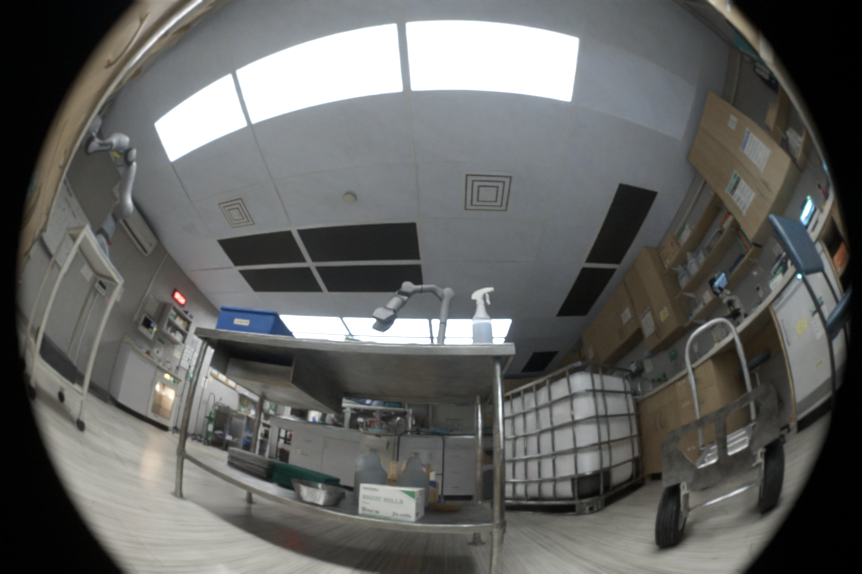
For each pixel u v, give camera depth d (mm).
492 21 1135
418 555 850
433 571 662
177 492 593
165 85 1040
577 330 4358
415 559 794
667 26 687
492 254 3014
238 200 2346
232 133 1723
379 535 1135
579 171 2061
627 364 3275
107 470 263
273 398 1413
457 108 1736
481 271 3241
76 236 453
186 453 730
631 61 1120
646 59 1045
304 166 2128
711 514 354
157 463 826
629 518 857
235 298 3962
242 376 1147
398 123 1850
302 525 1015
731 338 1037
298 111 1684
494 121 1801
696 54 742
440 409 6152
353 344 1009
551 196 2328
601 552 568
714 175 1258
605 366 2006
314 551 691
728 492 413
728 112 808
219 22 795
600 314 3680
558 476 1636
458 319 4127
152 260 2599
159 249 2736
